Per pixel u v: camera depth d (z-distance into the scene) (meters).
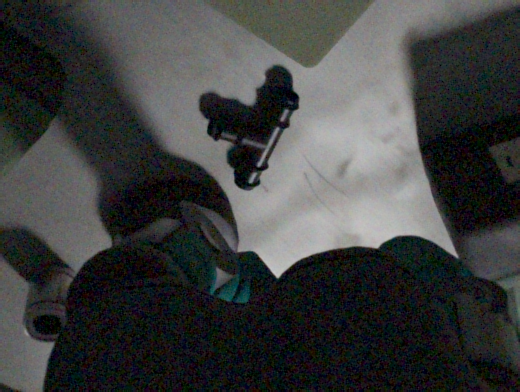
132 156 0.433
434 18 0.403
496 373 0.170
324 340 0.133
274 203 0.464
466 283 0.207
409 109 0.434
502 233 0.390
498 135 0.430
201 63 0.404
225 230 0.443
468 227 0.391
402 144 0.448
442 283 0.212
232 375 0.128
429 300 0.144
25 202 0.444
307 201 0.465
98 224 0.459
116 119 0.418
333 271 0.142
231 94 0.417
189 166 0.441
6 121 0.345
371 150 0.448
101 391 0.127
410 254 0.228
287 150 0.442
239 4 0.357
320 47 0.374
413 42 0.410
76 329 0.141
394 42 0.409
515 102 0.439
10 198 0.441
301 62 0.379
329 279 0.140
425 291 0.146
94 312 0.141
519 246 0.398
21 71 0.355
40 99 0.357
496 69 0.425
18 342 0.509
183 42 0.396
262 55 0.405
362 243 0.490
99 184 0.442
